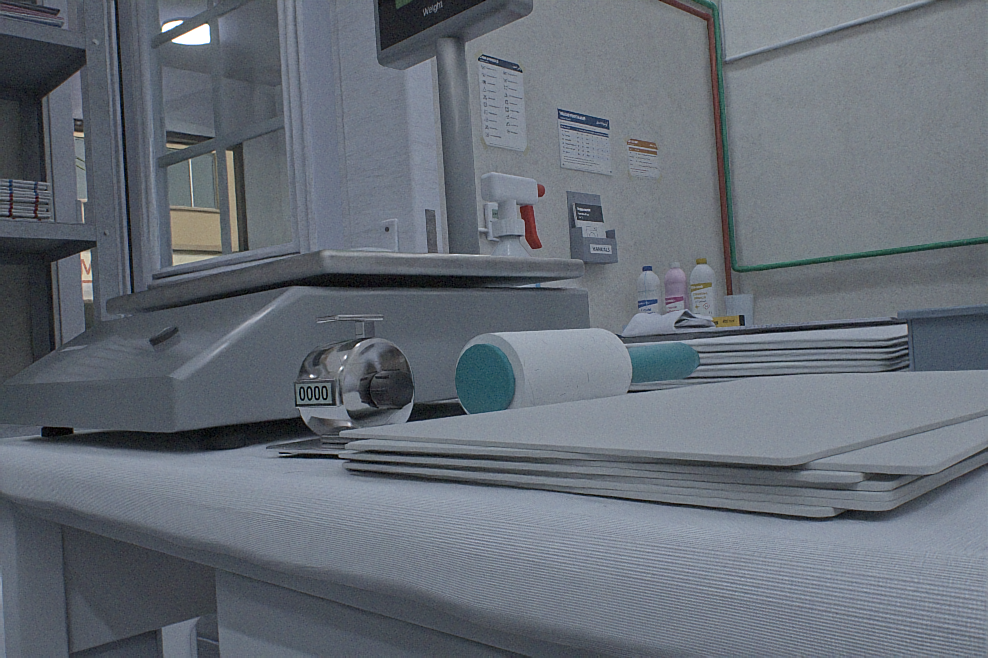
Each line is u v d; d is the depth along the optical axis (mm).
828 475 193
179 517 364
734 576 182
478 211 2736
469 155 764
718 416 303
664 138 3503
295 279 506
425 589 252
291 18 1458
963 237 3192
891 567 162
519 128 2892
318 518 292
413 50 791
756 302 3792
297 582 361
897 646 156
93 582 669
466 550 237
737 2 3812
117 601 681
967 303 3190
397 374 387
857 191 3464
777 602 173
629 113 3343
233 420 445
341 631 359
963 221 3191
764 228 3754
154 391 437
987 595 148
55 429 635
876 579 162
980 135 3141
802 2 3601
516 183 1010
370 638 344
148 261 1743
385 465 306
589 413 353
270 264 517
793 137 3648
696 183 3652
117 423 473
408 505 264
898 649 156
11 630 634
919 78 3284
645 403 387
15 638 628
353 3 1352
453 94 760
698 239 3635
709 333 2410
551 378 467
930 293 3280
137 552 694
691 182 3625
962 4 3170
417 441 303
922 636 152
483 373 460
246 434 550
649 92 3448
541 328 613
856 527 186
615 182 3252
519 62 2913
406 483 295
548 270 607
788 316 3689
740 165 3826
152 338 508
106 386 483
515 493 257
